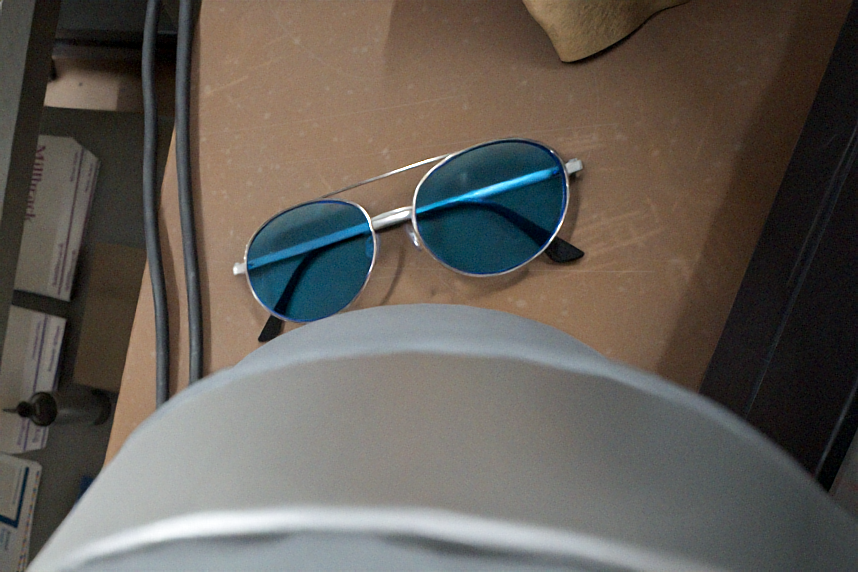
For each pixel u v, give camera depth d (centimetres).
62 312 108.0
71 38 105.2
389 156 22.9
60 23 102.6
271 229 24.8
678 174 19.7
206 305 26.1
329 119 23.5
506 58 21.1
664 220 19.9
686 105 19.4
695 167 19.5
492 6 21.1
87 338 102.6
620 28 19.4
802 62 18.3
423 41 22.0
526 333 7.0
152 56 27.7
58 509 112.6
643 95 19.8
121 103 120.8
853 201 14.4
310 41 23.5
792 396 14.6
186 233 25.4
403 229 22.9
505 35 21.1
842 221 14.6
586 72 20.3
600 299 20.8
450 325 7.2
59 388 109.9
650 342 20.4
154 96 27.2
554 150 20.2
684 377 20.2
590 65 20.3
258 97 24.5
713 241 19.5
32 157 41.6
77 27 101.5
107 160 101.8
